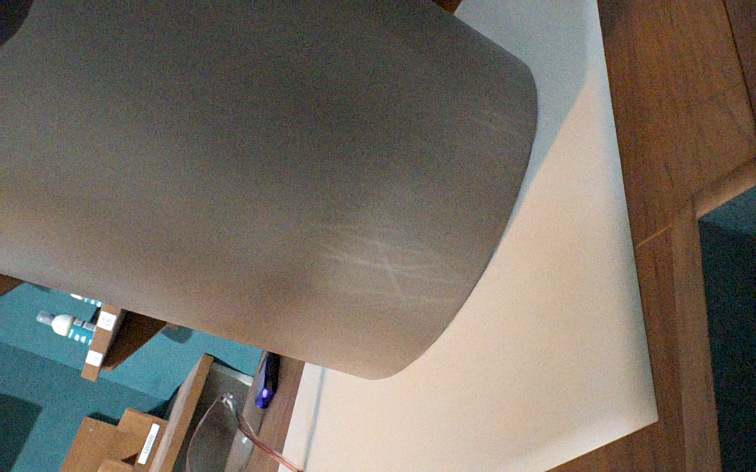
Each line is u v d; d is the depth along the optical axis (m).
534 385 0.184
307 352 0.265
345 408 0.322
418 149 0.223
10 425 1.715
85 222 0.201
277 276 0.223
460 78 0.238
